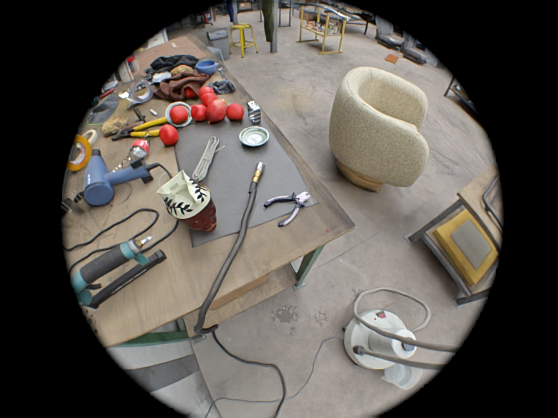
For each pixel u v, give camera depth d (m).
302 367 1.035
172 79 0.745
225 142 0.624
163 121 0.669
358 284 1.279
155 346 0.742
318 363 1.046
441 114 2.422
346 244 1.421
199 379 0.939
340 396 0.955
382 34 3.776
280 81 2.620
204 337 1.089
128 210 0.492
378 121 1.084
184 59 0.883
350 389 0.973
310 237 0.467
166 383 0.654
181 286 0.402
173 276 0.412
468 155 2.009
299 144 1.947
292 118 2.166
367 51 3.515
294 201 0.516
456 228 1.279
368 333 0.958
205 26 4.464
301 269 0.923
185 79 0.697
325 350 1.081
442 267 1.338
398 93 1.429
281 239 0.462
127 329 0.350
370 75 1.370
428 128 2.208
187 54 1.041
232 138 0.635
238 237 0.433
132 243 0.335
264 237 0.464
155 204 0.503
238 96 0.774
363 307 1.205
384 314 1.005
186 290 0.398
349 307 1.205
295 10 5.722
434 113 2.413
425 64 3.546
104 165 0.507
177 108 0.618
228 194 0.522
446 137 2.145
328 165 1.812
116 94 0.830
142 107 0.745
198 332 0.432
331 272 1.317
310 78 2.697
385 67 3.117
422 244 1.431
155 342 0.643
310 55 3.190
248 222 0.481
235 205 0.505
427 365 0.434
